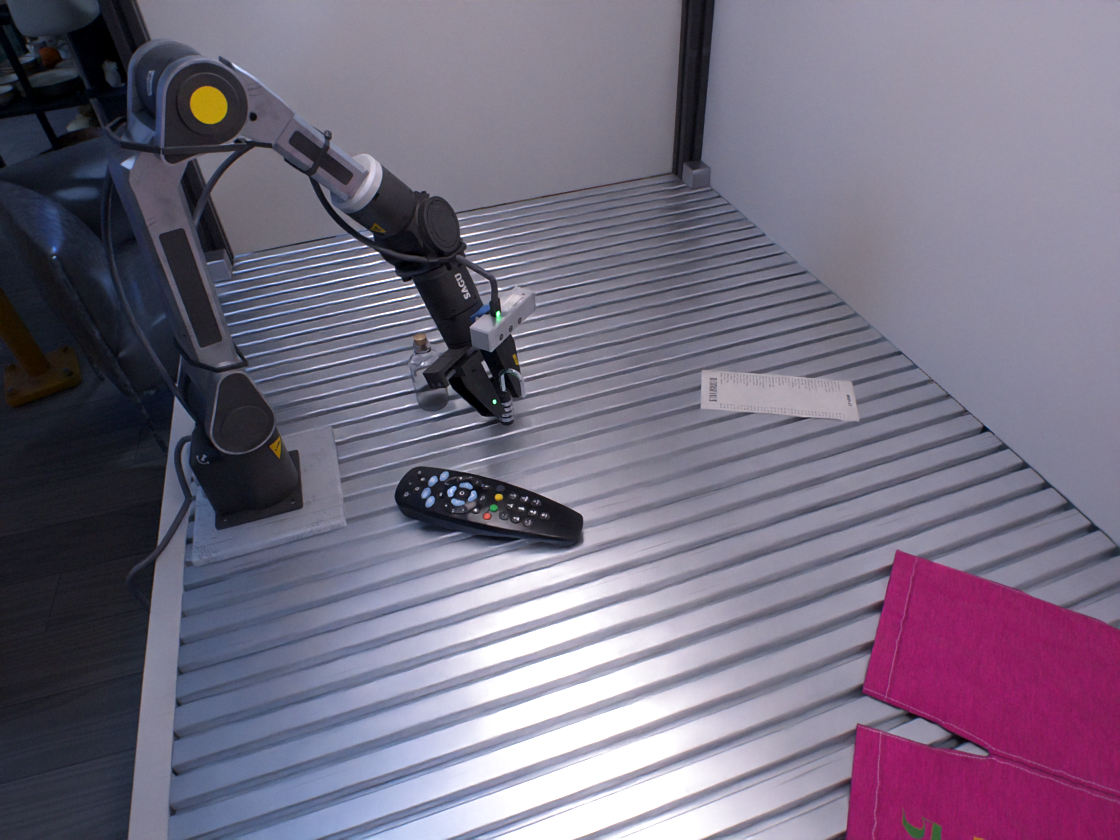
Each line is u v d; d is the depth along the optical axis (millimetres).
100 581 1737
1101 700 560
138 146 496
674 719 581
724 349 945
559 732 569
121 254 1995
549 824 518
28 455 2088
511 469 787
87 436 2141
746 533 709
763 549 697
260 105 542
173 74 477
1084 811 500
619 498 750
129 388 1779
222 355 626
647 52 1181
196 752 566
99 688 1524
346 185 629
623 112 1236
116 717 1474
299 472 774
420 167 1183
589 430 829
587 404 862
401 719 581
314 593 676
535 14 1087
